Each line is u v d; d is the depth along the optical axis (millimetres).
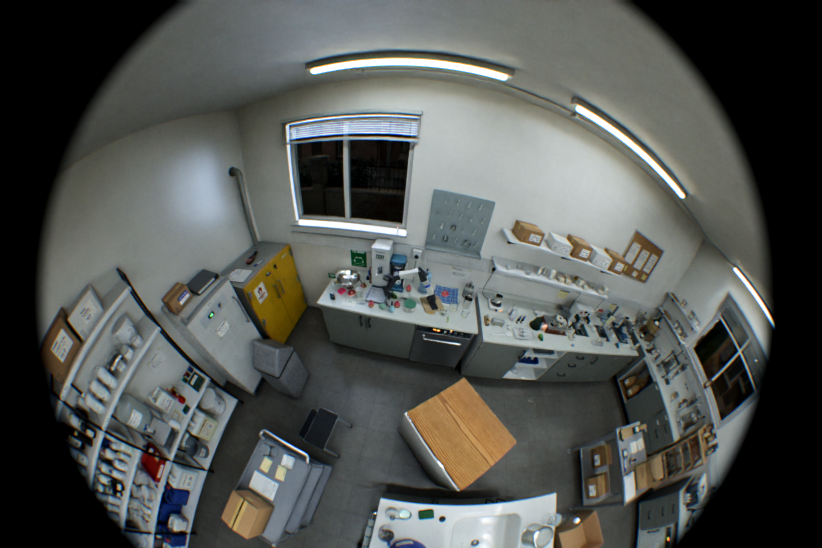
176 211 1058
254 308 1888
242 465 1298
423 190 1792
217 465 1166
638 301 1946
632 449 833
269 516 621
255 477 816
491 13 201
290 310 2640
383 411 2124
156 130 470
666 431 790
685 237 1004
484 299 2343
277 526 588
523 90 839
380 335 2299
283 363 1744
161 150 631
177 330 1262
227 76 457
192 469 865
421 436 1329
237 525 400
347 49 575
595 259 1569
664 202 977
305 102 1280
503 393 2348
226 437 1468
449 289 2418
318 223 2157
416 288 2381
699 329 867
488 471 1605
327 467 1318
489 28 295
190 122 774
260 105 1249
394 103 1280
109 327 443
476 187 1677
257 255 2140
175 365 1198
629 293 1921
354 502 1314
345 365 2518
